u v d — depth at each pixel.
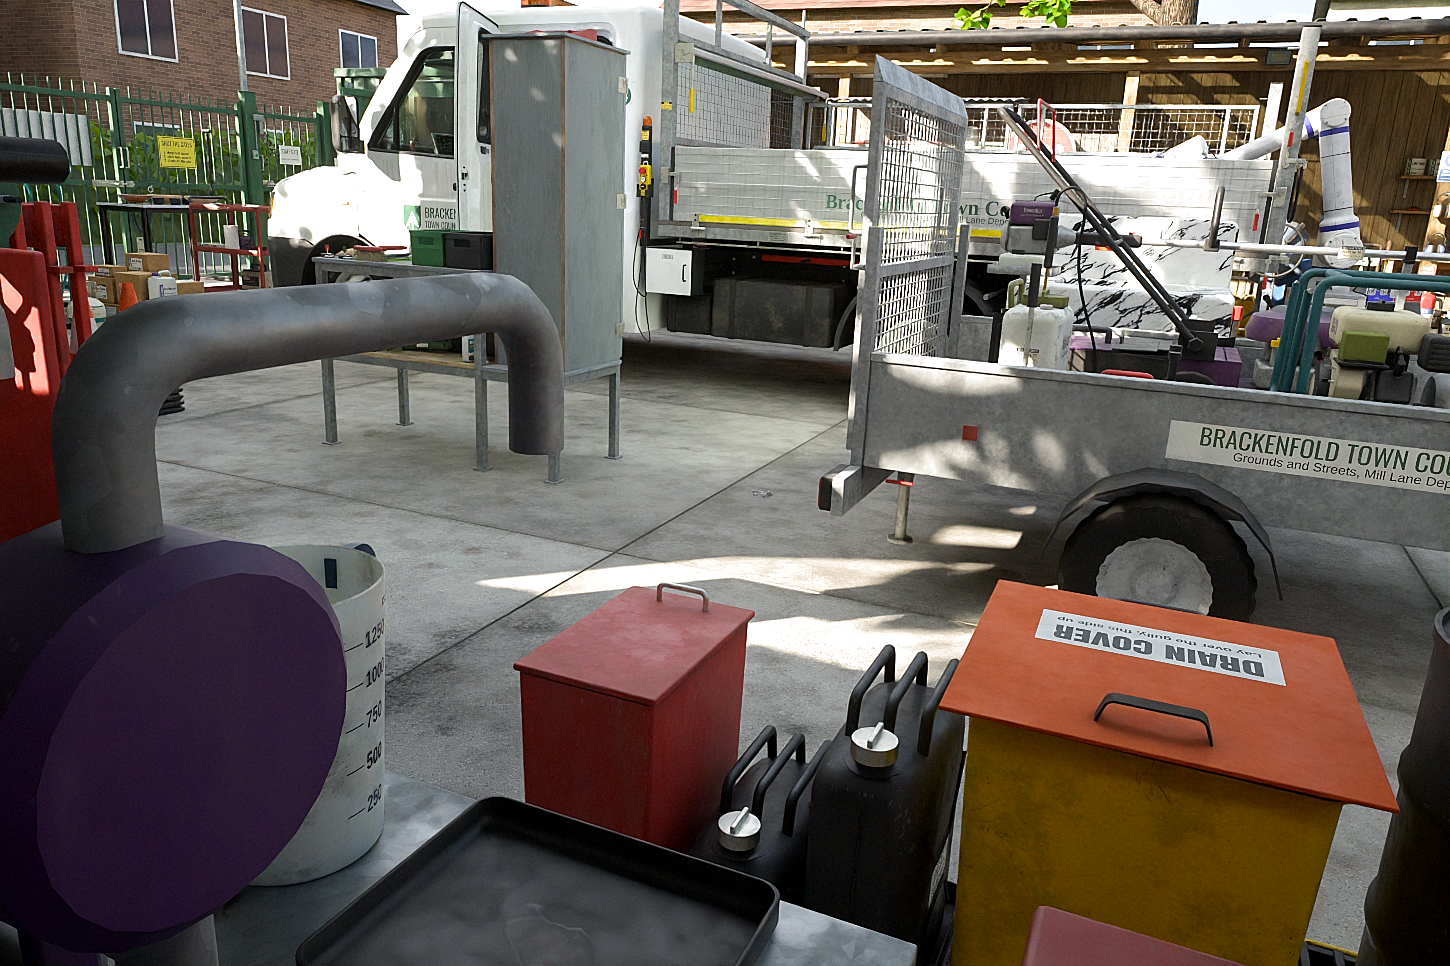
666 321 6.423
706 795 1.690
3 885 0.242
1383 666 2.717
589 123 3.940
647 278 5.976
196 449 4.349
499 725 2.222
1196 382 3.130
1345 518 2.472
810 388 6.401
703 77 6.411
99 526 0.270
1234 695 1.214
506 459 4.407
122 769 0.260
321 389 5.712
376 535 3.386
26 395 2.077
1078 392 2.661
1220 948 1.152
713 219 5.657
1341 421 2.429
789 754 1.638
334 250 7.170
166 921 0.279
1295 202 4.570
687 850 1.651
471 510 3.691
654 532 3.538
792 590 3.066
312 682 0.316
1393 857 1.189
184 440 4.488
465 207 5.502
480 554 3.252
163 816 0.273
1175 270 4.442
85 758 0.250
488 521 3.578
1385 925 1.190
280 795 0.311
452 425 4.990
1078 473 2.708
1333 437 2.443
